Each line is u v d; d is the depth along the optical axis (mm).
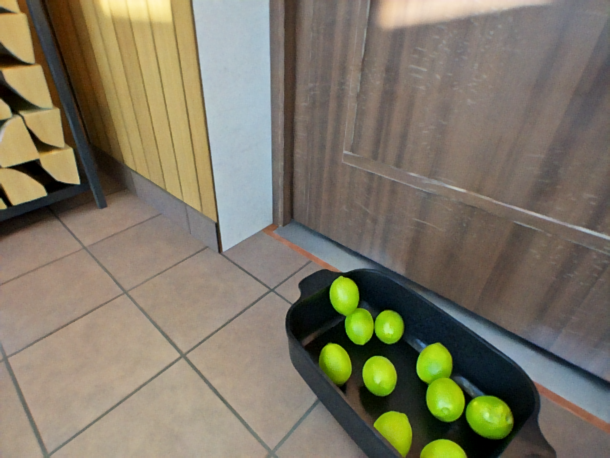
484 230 598
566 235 511
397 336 597
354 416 445
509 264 592
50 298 745
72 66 1059
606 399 546
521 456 397
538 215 526
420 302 603
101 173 1246
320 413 539
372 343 633
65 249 885
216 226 818
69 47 1013
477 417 479
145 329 675
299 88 755
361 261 825
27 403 558
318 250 864
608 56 411
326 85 703
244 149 785
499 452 420
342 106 697
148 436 514
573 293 541
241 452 495
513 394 498
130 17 711
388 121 641
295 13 681
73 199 1094
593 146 453
